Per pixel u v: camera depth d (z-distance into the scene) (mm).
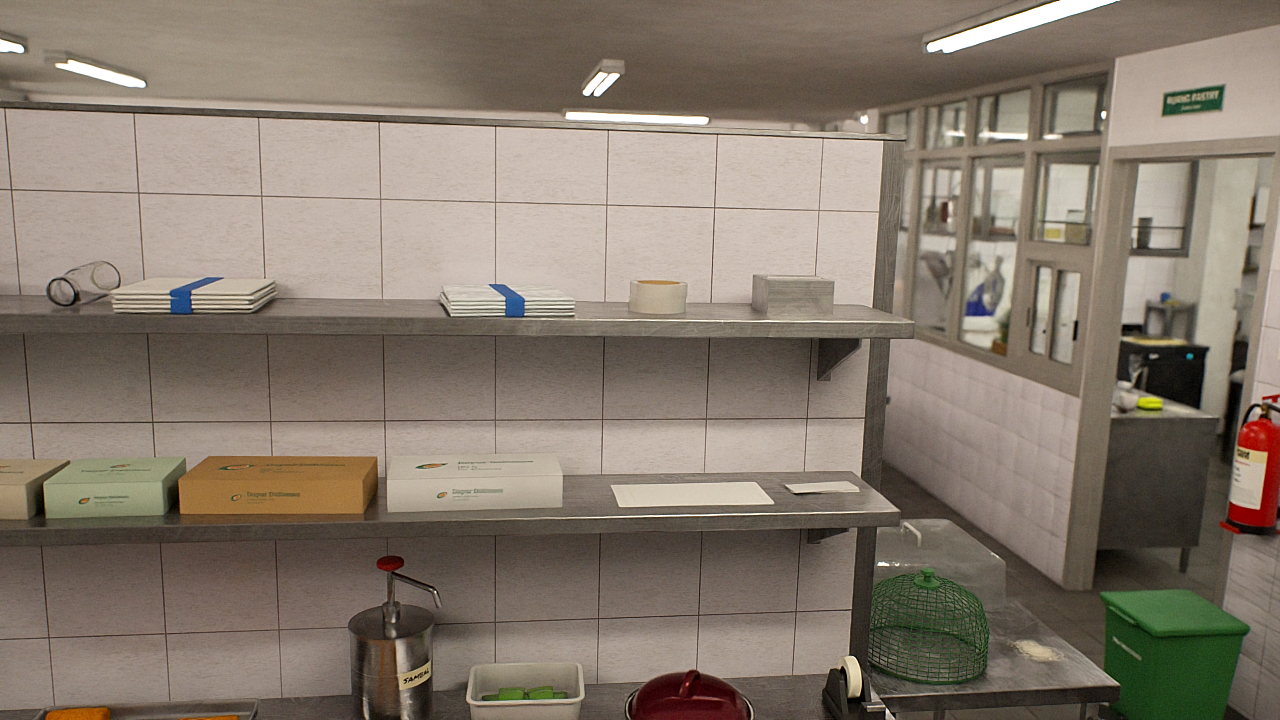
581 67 5285
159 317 1490
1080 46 4106
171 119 1676
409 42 4533
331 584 1857
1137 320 7874
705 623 1980
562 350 1841
